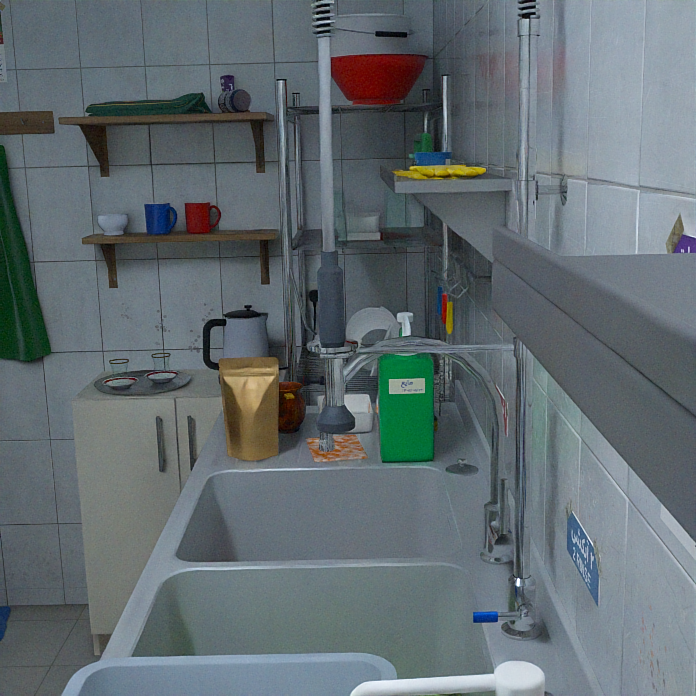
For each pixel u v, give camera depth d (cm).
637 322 17.7
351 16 271.7
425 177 169.1
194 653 159.9
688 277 29.5
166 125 310.5
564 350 23.9
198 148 311.9
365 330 276.5
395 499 206.0
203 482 198.2
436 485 202.9
